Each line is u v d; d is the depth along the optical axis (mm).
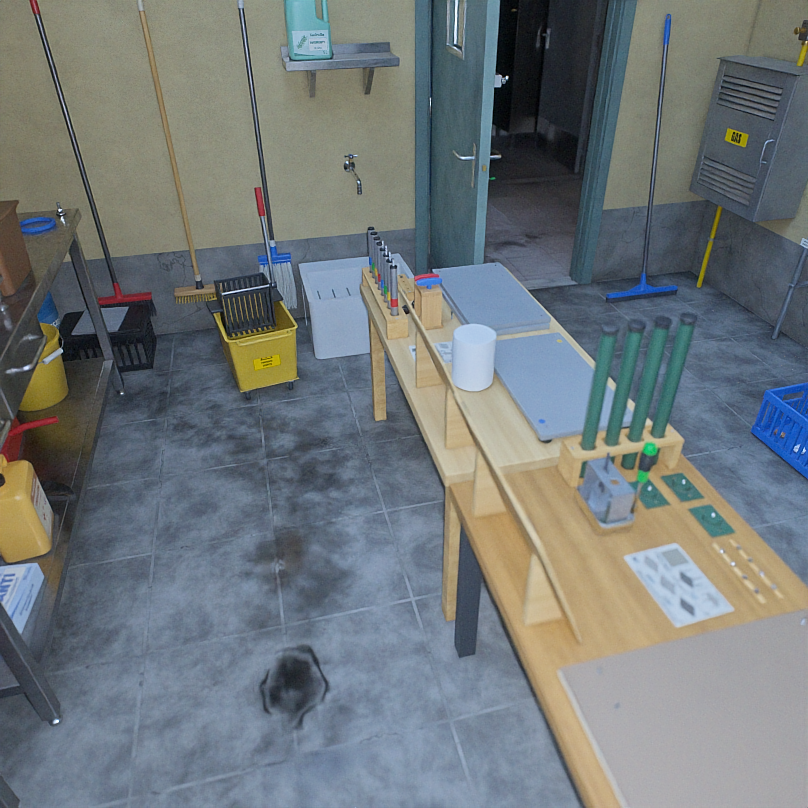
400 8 2916
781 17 3168
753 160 3153
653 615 1256
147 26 2688
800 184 3160
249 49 2865
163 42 2774
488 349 1826
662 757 1016
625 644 1204
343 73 3008
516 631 1231
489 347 1825
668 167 3678
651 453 1369
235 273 3418
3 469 1906
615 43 3223
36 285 1970
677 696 1098
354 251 3508
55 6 2620
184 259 3313
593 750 1046
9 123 2804
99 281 3272
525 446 1688
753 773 995
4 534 1862
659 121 3393
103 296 3319
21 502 1829
